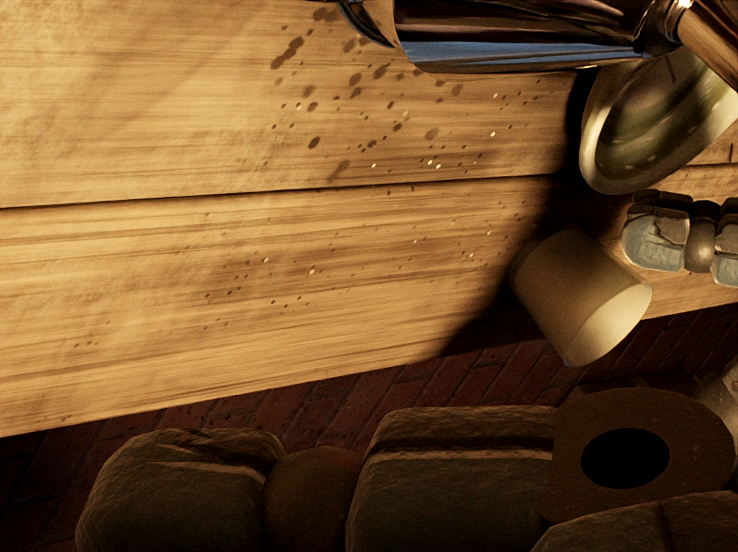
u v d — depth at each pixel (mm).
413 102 529
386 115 525
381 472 136
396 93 520
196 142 473
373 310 608
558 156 616
